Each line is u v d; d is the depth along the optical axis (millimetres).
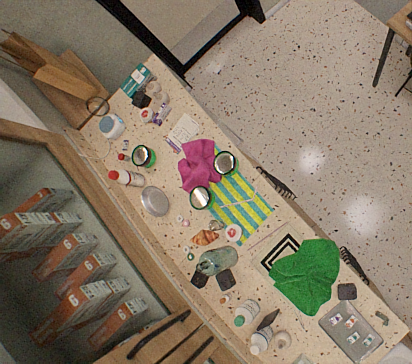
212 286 966
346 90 1953
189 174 1002
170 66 1652
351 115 1934
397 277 1819
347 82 1960
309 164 1901
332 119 1932
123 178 875
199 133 1025
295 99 1950
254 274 970
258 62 1986
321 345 942
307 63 1979
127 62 1351
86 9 1051
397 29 1214
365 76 1964
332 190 1882
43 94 1052
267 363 935
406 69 1969
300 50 1992
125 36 1242
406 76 1963
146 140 1026
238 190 997
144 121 997
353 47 1990
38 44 1023
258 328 819
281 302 959
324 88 1956
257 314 904
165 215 994
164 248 981
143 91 1032
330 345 941
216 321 911
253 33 2015
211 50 2005
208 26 1802
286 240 980
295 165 1901
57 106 1049
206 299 961
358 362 924
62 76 912
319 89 1956
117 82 1388
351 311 950
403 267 1825
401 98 1945
